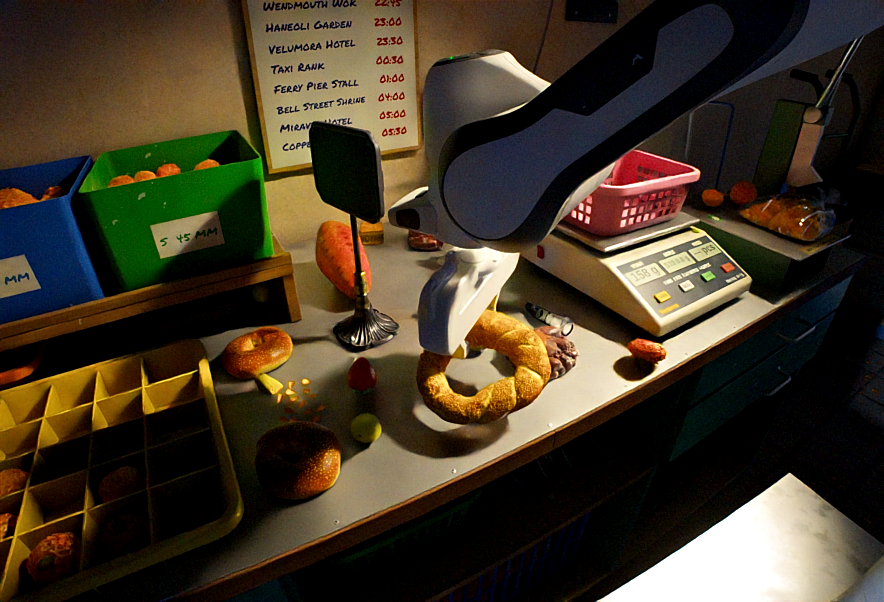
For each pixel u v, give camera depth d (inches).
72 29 25.66
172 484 16.88
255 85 32.13
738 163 68.43
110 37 26.81
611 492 31.59
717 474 50.74
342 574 26.54
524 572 40.83
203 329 28.63
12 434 19.07
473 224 13.04
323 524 17.14
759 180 39.73
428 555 28.04
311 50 32.86
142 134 30.29
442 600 36.68
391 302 31.04
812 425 61.55
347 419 21.99
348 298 31.58
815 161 82.62
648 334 27.35
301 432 19.86
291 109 34.18
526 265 35.27
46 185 28.04
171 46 28.75
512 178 11.83
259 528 16.90
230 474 16.96
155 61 28.68
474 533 29.33
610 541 40.57
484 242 13.51
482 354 26.13
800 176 36.70
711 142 62.49
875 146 87.68
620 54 9.51
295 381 24.36
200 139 31.83
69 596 13.07
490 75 14.92
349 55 34.36
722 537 21.79
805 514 22.46
